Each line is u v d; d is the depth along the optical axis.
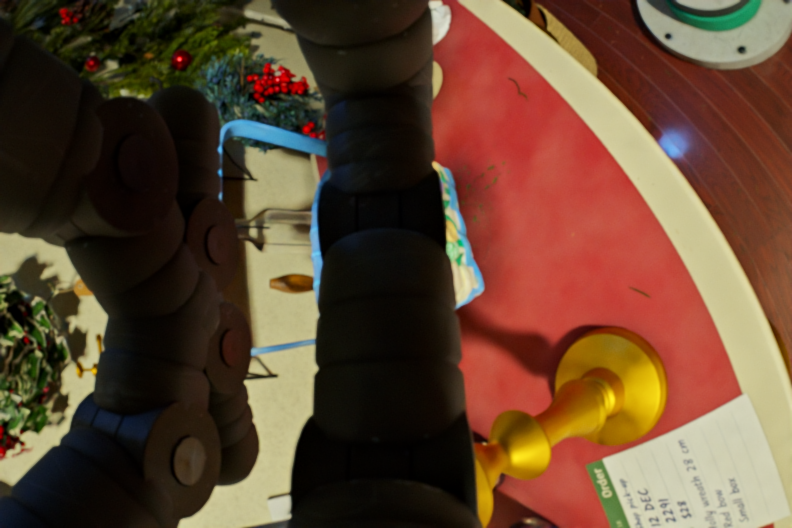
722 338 0.138
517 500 0.258
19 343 0.258
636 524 0.159
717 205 0.587
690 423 0.146
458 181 0.345
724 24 0.437
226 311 0.053
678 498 0.139
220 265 0.052
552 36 0.345
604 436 0.187
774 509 0.080
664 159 0.171
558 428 0.146
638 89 0.741
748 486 0.101
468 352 0.328
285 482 0.415
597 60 0.839
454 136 0.349
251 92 0.486
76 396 0.319
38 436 0.253
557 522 0.217
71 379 0.325
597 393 0.163
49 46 0.462
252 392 0.469
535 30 0.250
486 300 0.310
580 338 0.221
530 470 0.126
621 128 0.195
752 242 0.510
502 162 0.294
